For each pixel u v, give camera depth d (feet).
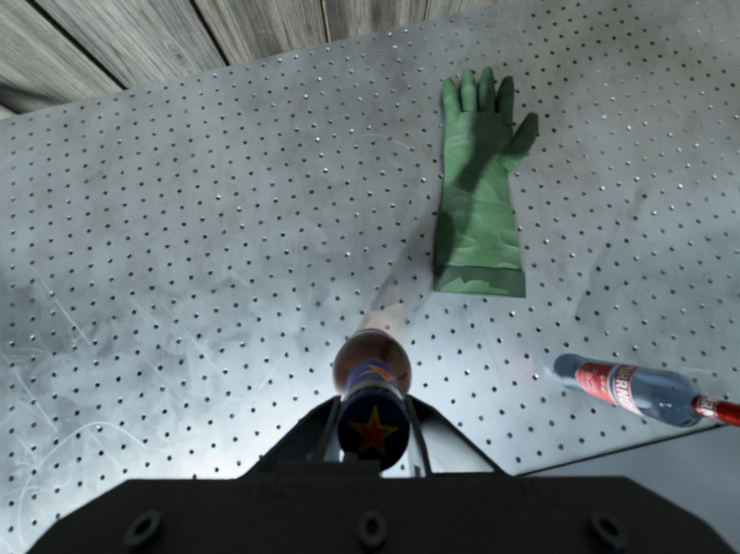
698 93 1.233
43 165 1.212
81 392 1.012
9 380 1.025
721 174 1.150
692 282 1.059
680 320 1.031
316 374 1.012
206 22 1.352
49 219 1.158
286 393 1.000
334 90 1.269
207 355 1.032
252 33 1.437
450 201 1.093
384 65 1.307
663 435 0.952
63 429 0.987
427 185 1.162
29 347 1.049
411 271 1.086
